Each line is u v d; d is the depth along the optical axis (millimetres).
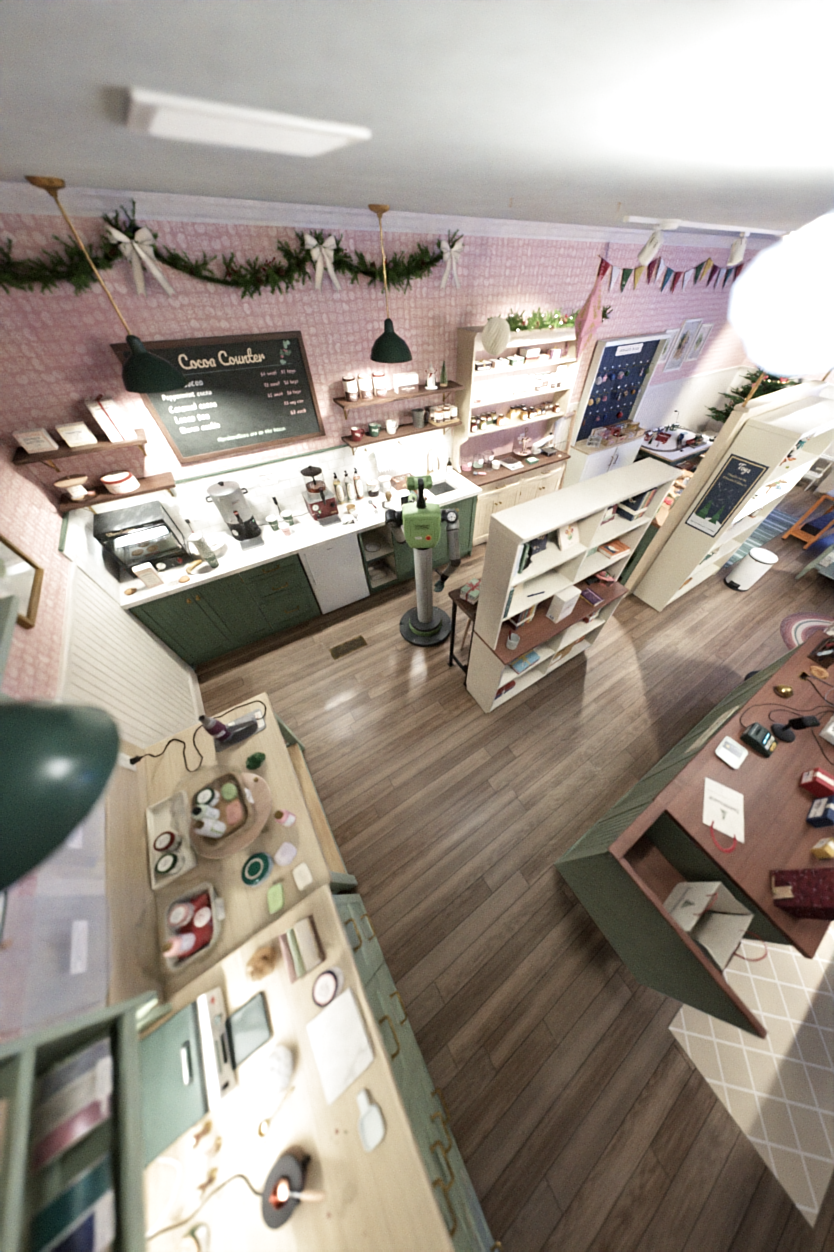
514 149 660
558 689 2913
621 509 2144
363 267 2152
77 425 1892
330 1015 1063
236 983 1113
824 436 2831
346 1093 975
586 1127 1465
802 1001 1727
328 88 422
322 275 2057
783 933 1234
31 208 1486
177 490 2458
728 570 4064
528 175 898
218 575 2459
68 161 935
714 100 417
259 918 1301
